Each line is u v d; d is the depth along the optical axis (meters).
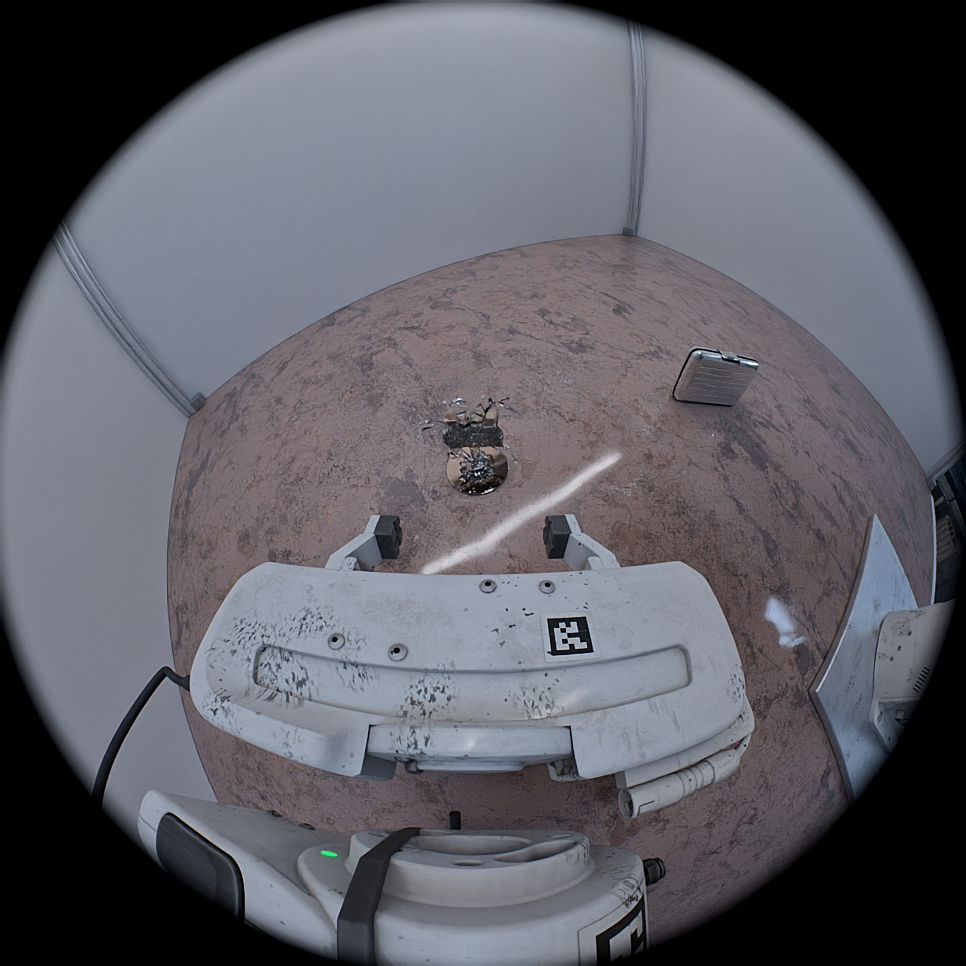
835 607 0.139
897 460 0.171
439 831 0.053
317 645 0.076
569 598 0.094
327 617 0.086
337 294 0.519
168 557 0.281
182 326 0.342
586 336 0.373
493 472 0.275
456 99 0.240
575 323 0.394
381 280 0.549
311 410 0.369
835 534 0.175
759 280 0.441
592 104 0.278
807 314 0.358
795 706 0.111
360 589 0.097
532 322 0.404
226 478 0.334
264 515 0.290
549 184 0.494
